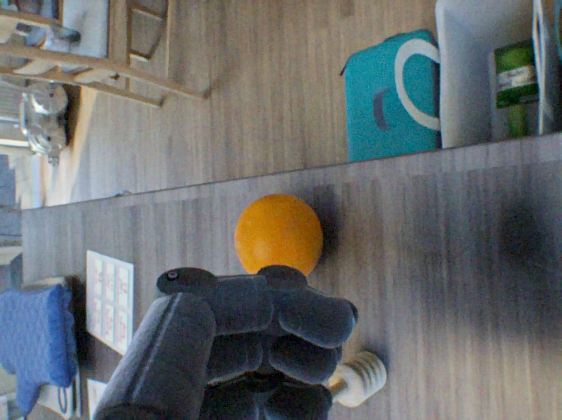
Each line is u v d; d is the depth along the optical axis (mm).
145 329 85
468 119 864
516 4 783
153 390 68
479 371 173
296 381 127
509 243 164
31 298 487
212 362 113
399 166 197
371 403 210
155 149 2087
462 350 178
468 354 176
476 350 174
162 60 2029
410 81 850
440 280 184
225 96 1689
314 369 113
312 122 1371
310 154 1378
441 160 183
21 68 1468
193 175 1856
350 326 104
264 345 120
